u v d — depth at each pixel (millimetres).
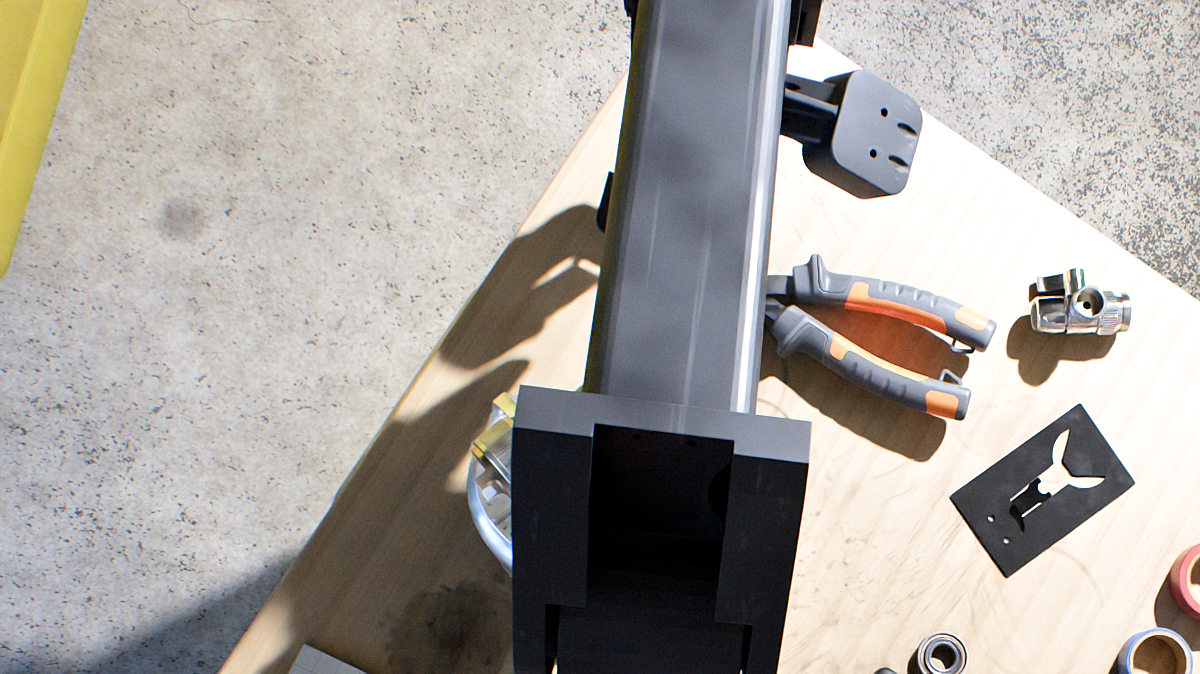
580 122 1673
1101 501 922
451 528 860
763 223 483
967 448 911
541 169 1664
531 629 477
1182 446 934
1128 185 1775
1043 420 920
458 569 859
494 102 1658
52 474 1569
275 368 1610
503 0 1664
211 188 1606
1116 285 931
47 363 1572
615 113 884
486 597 861
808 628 891
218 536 1593
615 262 464
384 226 1634
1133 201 1776
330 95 1630
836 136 694
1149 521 928
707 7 515
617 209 474
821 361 883
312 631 845
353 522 851
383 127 1638
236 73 1615
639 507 477
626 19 1686
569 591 466
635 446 443
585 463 433
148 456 1585
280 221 1616
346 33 1635
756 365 462
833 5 1725
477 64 1657
